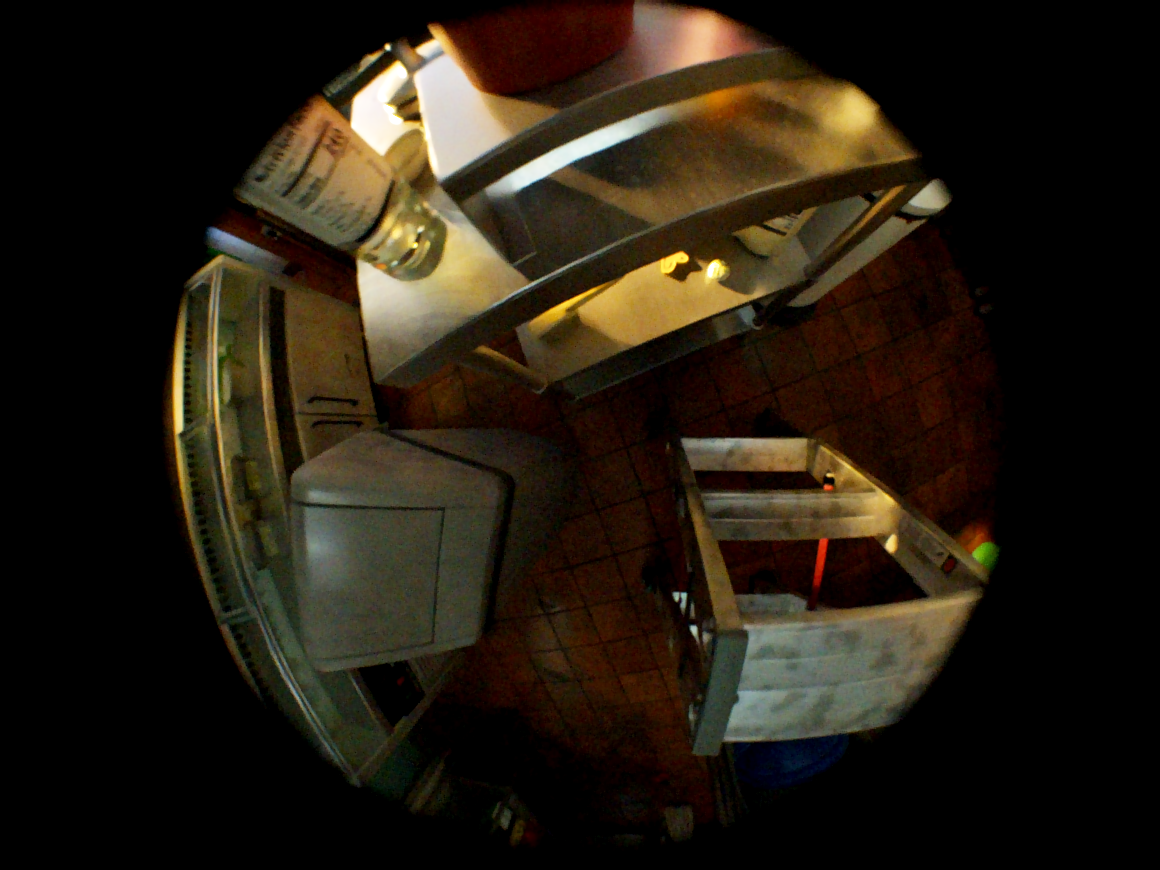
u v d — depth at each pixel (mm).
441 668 916
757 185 149
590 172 174
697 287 513
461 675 1182
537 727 1091
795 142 140
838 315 817
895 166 128
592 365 566
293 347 802
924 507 734
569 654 1047
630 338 543
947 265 681
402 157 211
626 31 77
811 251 542
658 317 530
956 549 218
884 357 778
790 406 866
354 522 270
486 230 152
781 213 179
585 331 563
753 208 167
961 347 685
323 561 250
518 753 1124
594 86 88
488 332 224
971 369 673
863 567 792
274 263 1321
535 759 1102
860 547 799
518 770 1069
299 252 1061
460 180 108
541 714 1083
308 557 239
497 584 438
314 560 243
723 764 572
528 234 183
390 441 438
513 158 107
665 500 962
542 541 719
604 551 1012
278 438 689
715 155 154
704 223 173
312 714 444
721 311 504
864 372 801
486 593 413
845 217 405
